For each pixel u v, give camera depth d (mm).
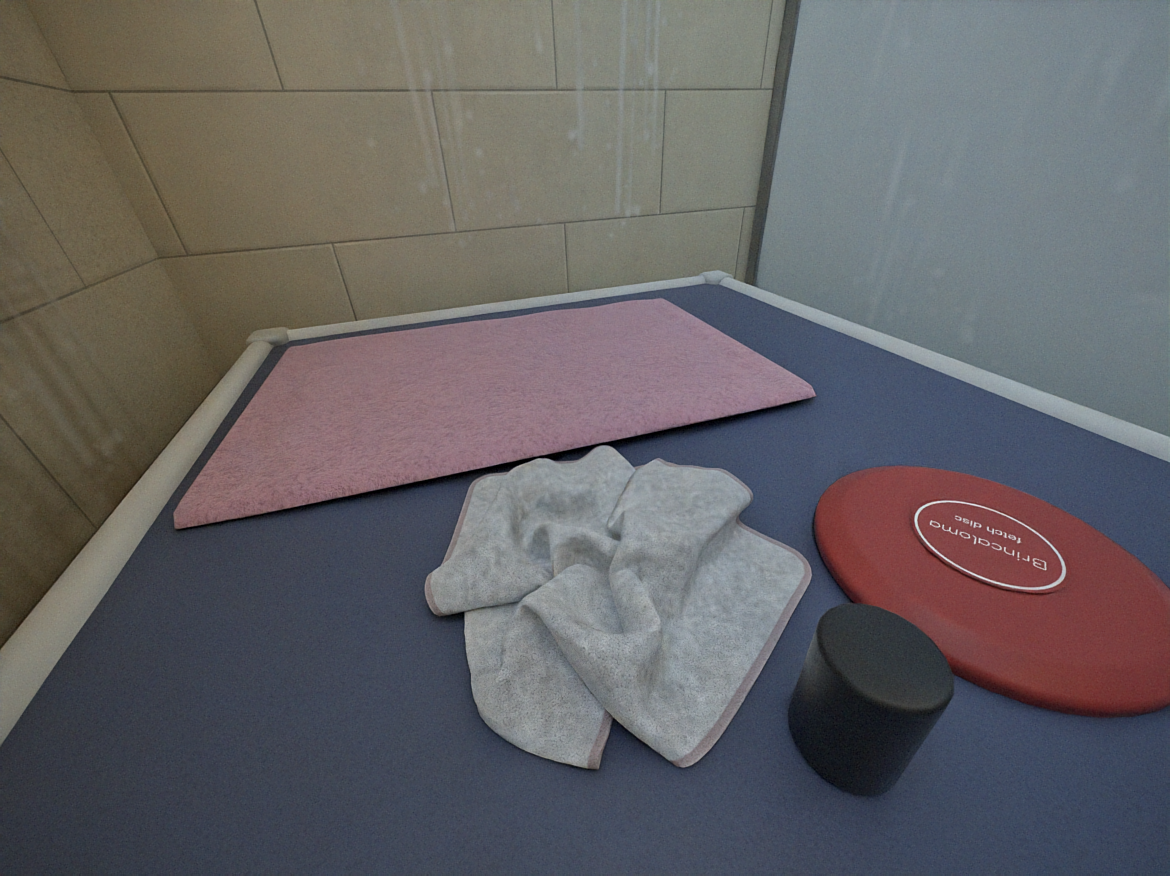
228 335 754
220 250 696
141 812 194
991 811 186
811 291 875
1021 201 546
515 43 693
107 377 523
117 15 551
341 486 370
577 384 497
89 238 543
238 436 442
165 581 300
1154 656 220
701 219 938
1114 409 506
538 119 753
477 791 199
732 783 198
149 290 636
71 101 563
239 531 341
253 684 241
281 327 703
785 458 406
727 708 223
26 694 234
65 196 519
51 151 513
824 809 189
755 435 440
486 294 865
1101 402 515
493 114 728
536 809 193
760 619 266
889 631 184
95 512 466
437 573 283
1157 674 216
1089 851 174
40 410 430
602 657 211
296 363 592
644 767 205
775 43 819
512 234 827
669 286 872
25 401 417
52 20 536
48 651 252
